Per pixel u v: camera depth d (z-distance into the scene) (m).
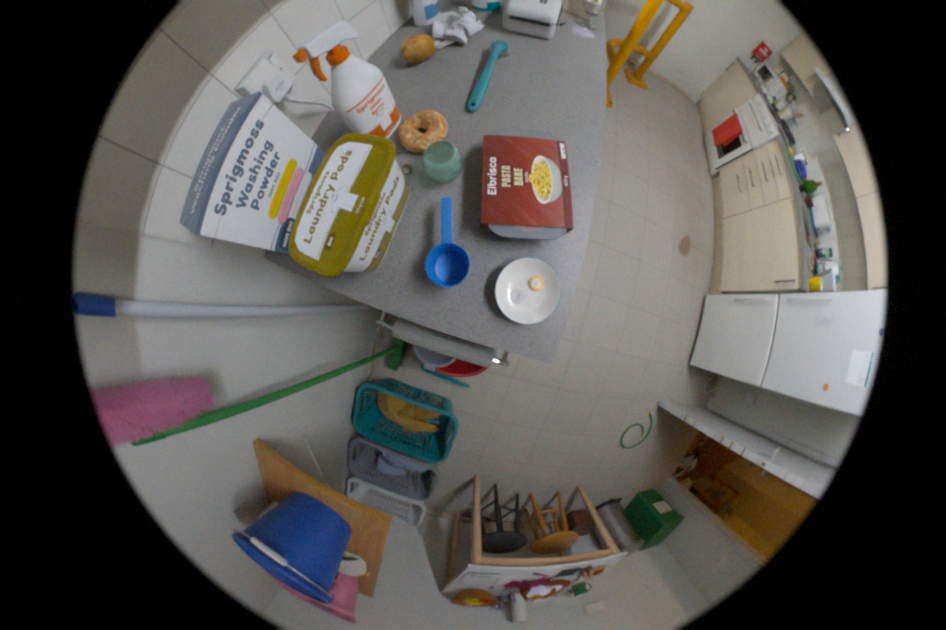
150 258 0.093
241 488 0.214
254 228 0.224
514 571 0.440
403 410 1.111
